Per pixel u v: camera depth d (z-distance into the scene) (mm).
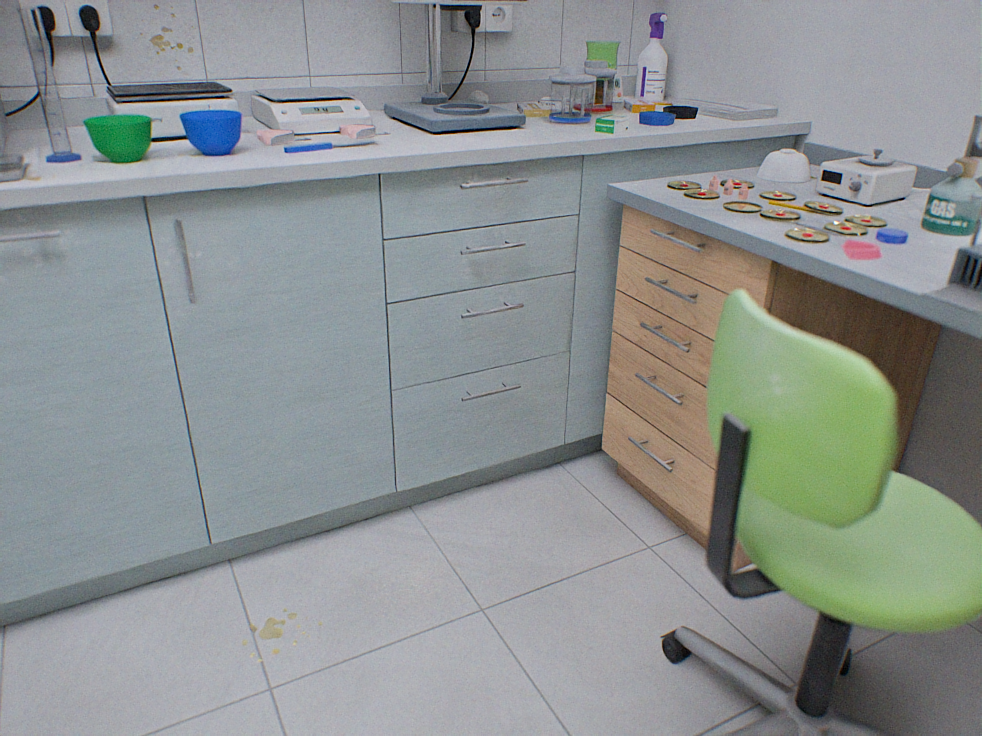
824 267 1236
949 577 972
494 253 1683
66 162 1361
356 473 1748
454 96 2105
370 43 1956
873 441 793
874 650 1534
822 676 1193
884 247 1304
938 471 1817
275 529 1777
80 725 1354
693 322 1589
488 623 1586
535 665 1488
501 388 1807
